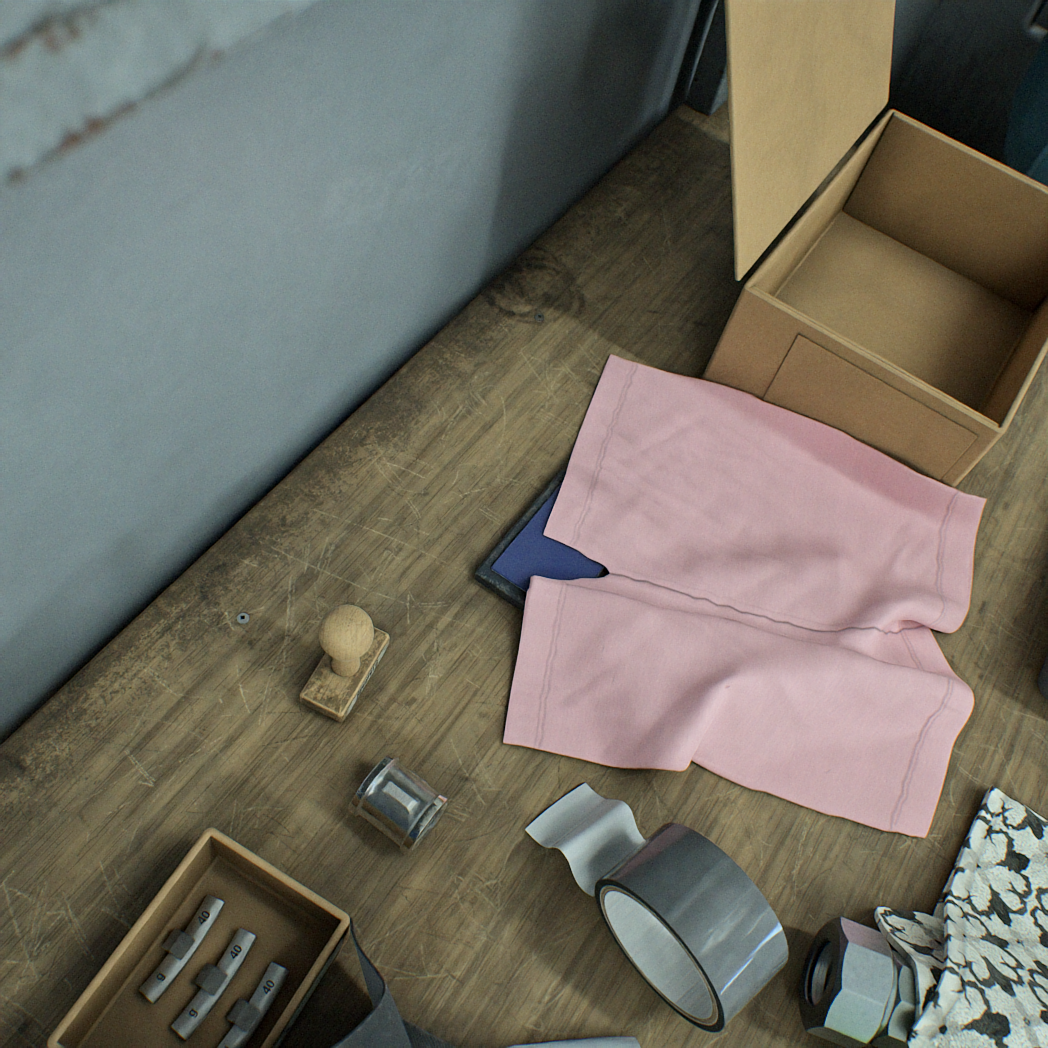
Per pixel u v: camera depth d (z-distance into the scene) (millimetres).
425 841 596
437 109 636
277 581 672
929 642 711
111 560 608
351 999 546
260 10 168
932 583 740
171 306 519
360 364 751
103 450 539
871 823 636
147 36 151
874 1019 526
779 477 774
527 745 632
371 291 700
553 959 570
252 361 617
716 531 739
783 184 736
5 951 536
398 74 577
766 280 784
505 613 683
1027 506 795
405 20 553
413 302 769
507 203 816
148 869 567
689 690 636
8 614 549
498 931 574
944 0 2269
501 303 835
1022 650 723
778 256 765
